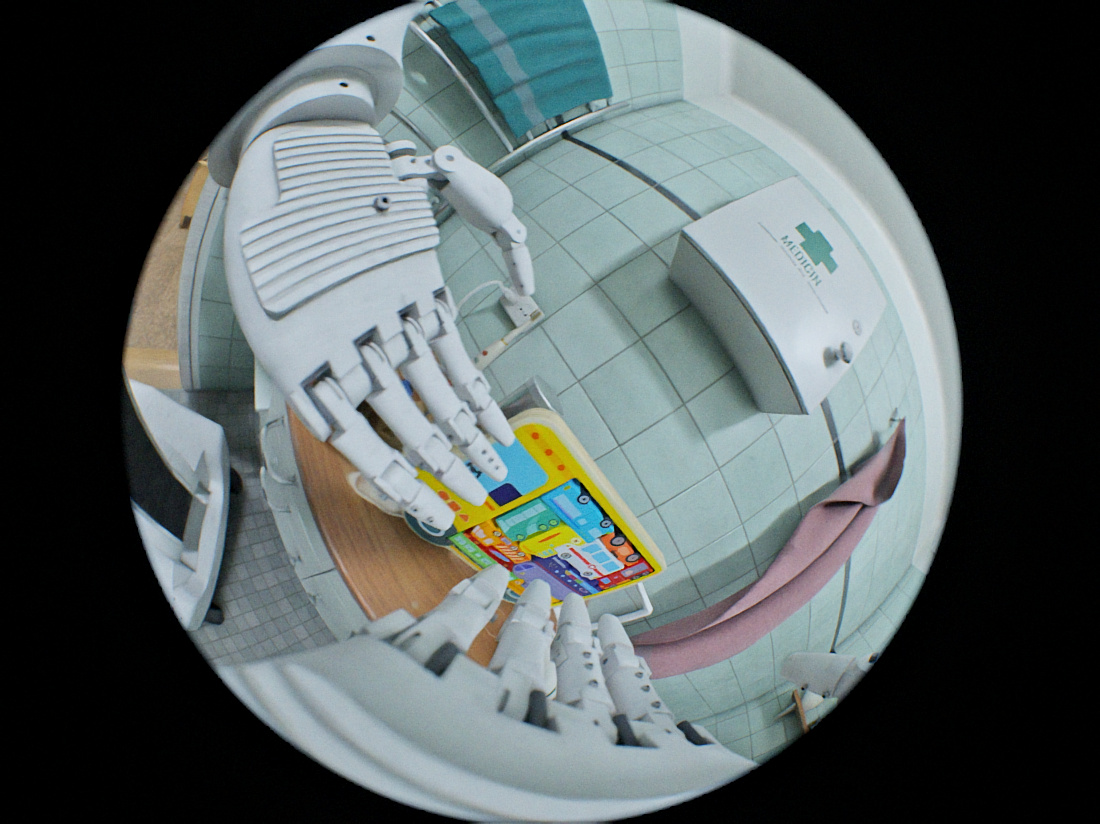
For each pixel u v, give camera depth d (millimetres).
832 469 263
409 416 80
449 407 99
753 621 202
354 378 58
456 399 103
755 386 327
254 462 452
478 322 551
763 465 342
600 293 455
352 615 184
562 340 483
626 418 443
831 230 135
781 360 223
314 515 156
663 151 370
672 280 403
